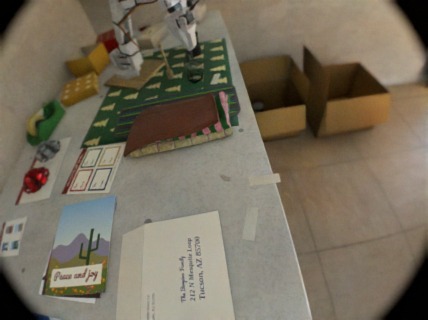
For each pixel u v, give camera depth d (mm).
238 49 1270
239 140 449
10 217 429
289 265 286
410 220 899
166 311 272
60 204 427
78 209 407
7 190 488
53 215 412
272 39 1229
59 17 824
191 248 323
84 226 380
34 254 361
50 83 756
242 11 1098
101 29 1108
